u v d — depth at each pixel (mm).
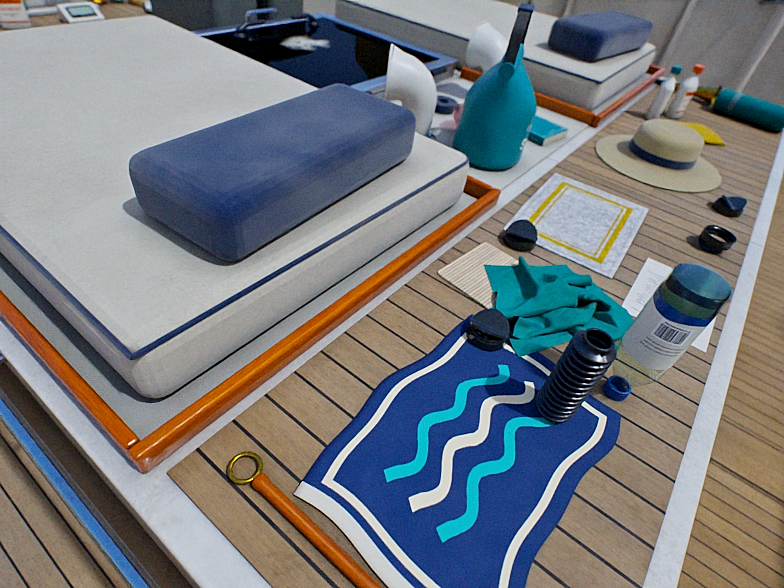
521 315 760
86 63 1043
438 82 1608
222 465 534
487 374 678
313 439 571
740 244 1040
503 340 708
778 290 1968
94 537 545
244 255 605
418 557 487
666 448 623
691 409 677
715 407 692
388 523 508
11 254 641
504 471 570
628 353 603
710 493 1238
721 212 1133
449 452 580
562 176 1173
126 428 517
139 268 584
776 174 1372
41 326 646
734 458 1325
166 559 975
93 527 550
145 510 494
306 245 665
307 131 702
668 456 614
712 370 748
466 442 593
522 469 574
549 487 561
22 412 1172
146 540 996
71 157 752
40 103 876
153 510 495
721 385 726
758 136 1584
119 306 535
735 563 1111
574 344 543
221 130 670
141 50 1143
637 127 1506
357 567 461
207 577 456
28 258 588
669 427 649
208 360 596
